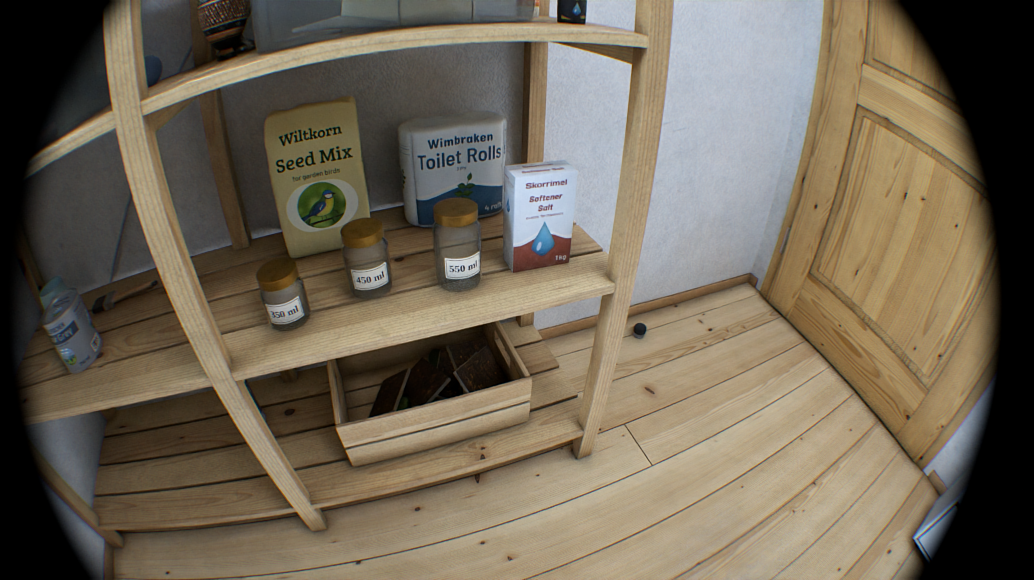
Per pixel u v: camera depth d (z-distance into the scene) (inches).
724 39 38.69
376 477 34.81
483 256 31.55
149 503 28.73
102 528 25.00
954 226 27.82
